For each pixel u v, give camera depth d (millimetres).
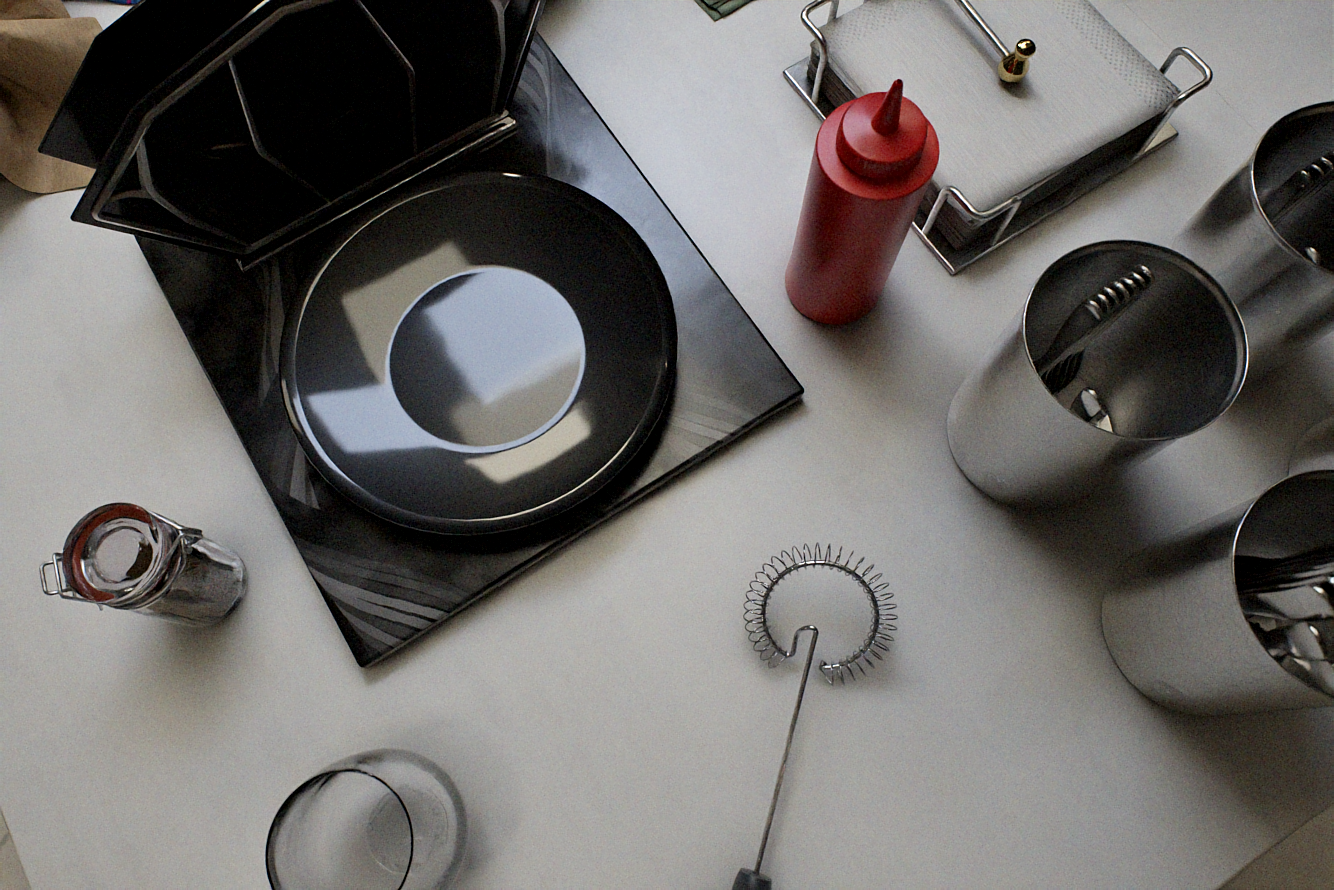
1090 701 501
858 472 545
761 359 553
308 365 539
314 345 544
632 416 522
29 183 621
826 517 537
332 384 541
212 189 521
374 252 565
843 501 540
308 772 505
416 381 552
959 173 560
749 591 506
